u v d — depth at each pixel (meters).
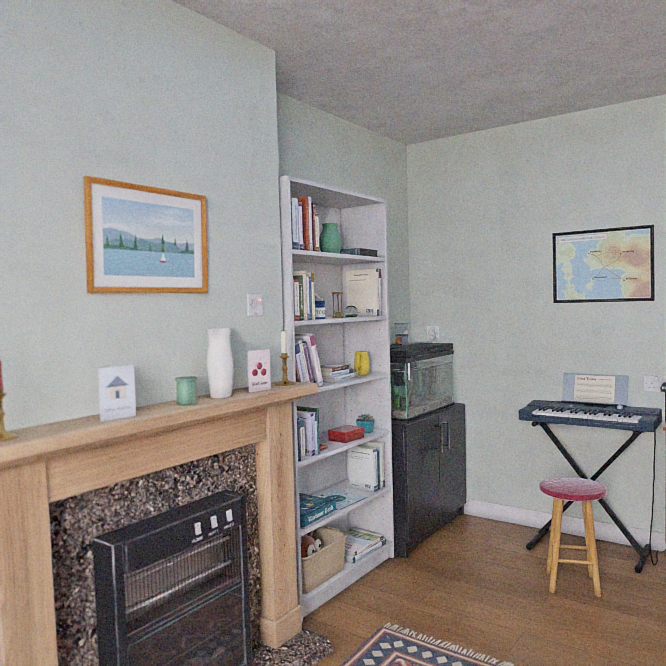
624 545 3.245
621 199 3.189
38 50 1.623
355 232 3.200
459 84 2.842
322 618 2.580
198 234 2.078
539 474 3.529
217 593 2.007
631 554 3.128
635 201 3.150
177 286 2.010
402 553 3.181
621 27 2.271
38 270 1.629
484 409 3.709
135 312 1.885
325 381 2.827
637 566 2.915
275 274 2.427
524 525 3.581
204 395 2.096
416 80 2.777
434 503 3.398
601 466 3.323
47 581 1.550
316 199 2.935
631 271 3.171
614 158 3.198
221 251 2.183
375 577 2.955
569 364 3.395
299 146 3.020
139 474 1.793
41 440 1.446
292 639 2.342
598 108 3.230
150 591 1.886
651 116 3.083
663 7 2.116
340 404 3.263
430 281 3.878
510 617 2.543
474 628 2.466
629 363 3.211
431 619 2.547
